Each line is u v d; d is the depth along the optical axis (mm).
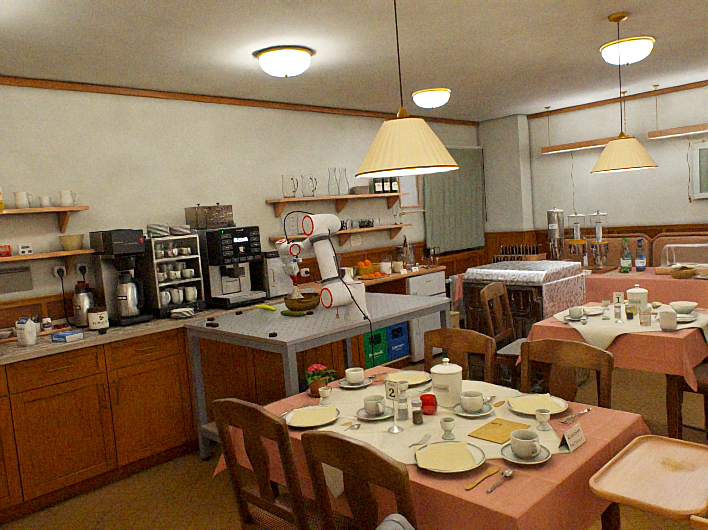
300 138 5161
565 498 1519
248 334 3092
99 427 3326
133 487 3353
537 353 2350
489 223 7144
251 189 4800
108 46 3103
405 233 6185
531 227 6948
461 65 4149
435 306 3685
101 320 3536
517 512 1374
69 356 3202
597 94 5806
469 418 1997
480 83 4825
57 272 3711
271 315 3646
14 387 3013
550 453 1632
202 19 2808
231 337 3223
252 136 4802
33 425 3083
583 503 1589
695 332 2992
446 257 6628
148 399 3531
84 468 3270
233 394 3956
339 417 2107
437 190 6387
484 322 4574
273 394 4194
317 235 3198
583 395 4298
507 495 1457
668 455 1584
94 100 3905
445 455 1696
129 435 3450
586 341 3160
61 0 2448
